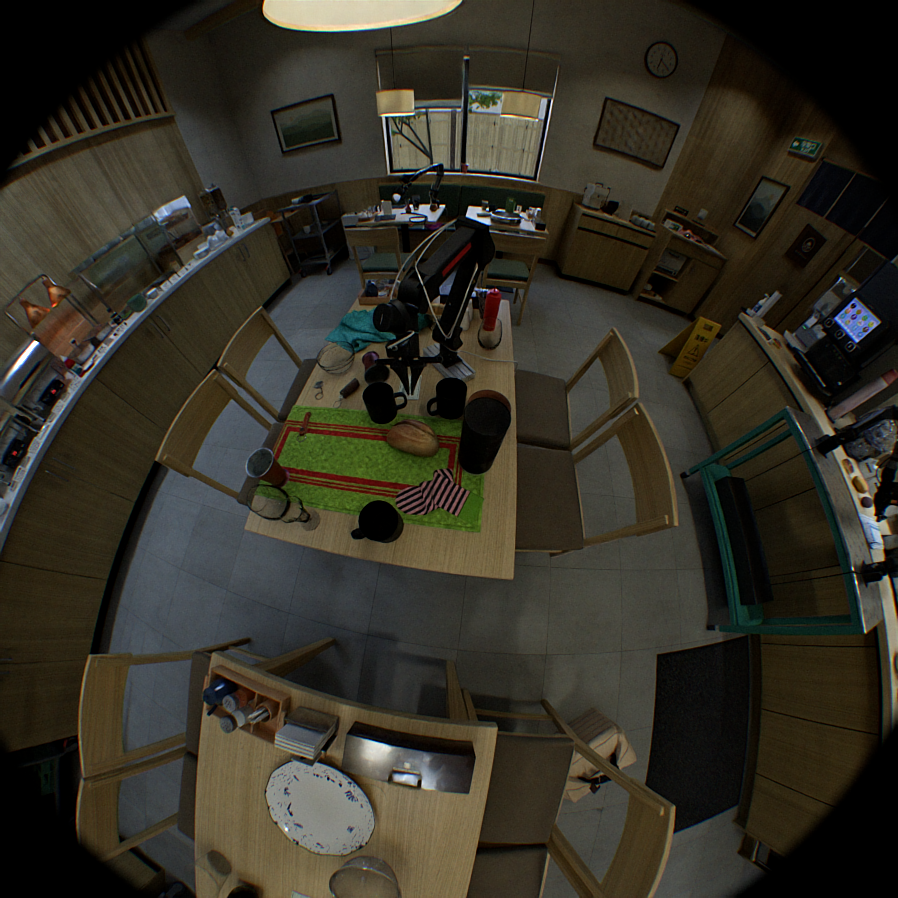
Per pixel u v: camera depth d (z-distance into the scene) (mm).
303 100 1237
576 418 1660
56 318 710
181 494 1383
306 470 684
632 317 2348
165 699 796
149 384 1255
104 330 937
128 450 1161
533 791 484
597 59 743
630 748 627
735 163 998
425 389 818
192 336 1530
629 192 1762
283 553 1251
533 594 1176
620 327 2223
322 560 1245
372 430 742
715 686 838
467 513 631
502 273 1769
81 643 694
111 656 378
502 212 1777
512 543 604
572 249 2265
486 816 448
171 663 902
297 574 1205
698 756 661
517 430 1083
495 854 372
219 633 1026
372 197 2297
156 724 709
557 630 1091
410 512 632
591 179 1776
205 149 1192
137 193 883
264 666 567
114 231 871
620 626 1075
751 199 1146
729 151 936
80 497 833
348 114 1434
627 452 771
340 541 603
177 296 1287
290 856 224
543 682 979
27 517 513
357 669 1011
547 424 1100
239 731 372
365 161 1908
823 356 705
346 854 239
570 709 906
